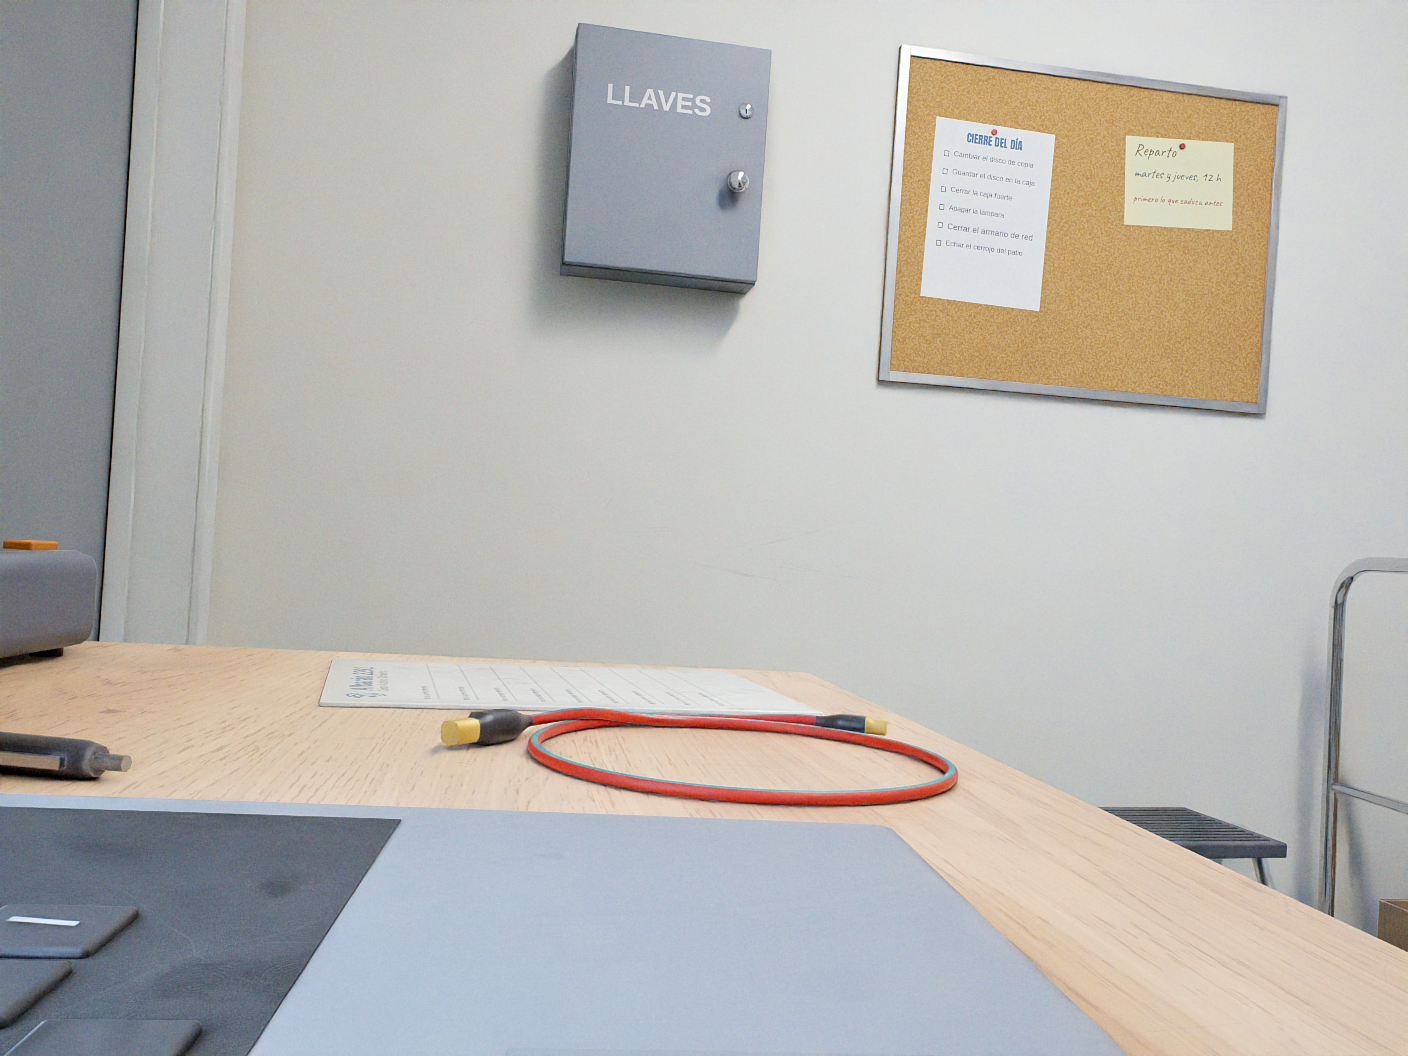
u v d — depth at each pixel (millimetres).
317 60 1770
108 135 1538
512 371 1823
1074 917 243
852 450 1920
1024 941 225
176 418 1639
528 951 158
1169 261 2005
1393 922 1899
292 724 410
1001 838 307
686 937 167
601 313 1846
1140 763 2012
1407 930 1872
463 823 224
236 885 178
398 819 223
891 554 1932
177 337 1639
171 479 1638
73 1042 121
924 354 1930
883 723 454
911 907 189
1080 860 290
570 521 1840
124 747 354
